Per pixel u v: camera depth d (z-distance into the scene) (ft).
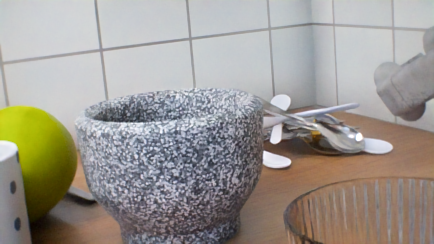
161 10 2.448
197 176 1.316
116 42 2.388
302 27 2.749
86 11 2.318
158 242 1.413
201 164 1.313
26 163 1.533
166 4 2.454
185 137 1.288
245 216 1.613
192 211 1.348
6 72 2.224
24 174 1.527
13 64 2.231
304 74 2.792
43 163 1.562
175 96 1.650
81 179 2.031
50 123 1.651
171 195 1.317
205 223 1.395
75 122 1.419
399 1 2.275
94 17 2.335
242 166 1.375
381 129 2.350
